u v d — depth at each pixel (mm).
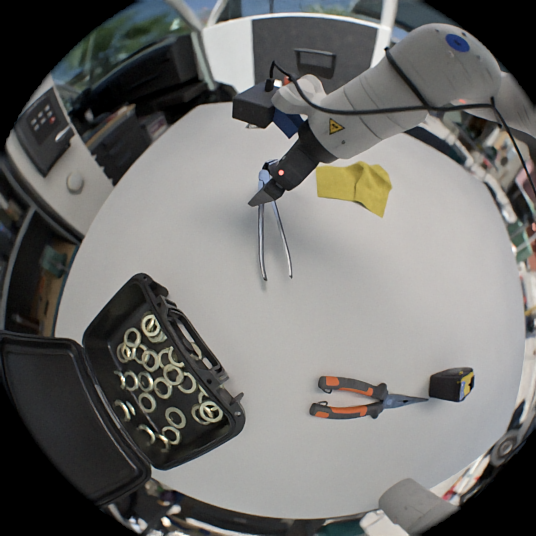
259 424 213
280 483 161
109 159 604
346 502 125
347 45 378
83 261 309
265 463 182
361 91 96
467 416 170
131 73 501
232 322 275
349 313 283
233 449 191
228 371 246
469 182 492
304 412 222
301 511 121
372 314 282
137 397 207
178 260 314
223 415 206
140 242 329
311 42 428
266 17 306
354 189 386
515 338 220
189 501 449
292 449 195
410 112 86
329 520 383
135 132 696
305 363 253
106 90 524
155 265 309
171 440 179
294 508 127
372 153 462
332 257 320
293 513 118
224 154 436
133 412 174
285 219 349
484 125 2523
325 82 638
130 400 192
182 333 256
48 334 324
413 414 204
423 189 415
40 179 165
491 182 2293
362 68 470
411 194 399
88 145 420
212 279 301
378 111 85
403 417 205
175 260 314
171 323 244
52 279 428
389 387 232
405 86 67
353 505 117
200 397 219
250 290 296
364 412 200
